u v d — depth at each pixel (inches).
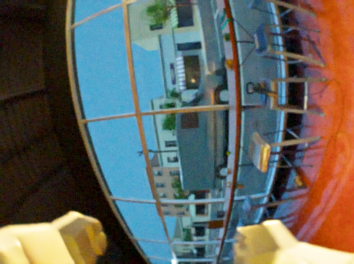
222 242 95.11
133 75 72.75
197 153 250.91
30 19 46.25
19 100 57.80
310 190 50.73
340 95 30.36
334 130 36.31
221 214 88.67
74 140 92.35
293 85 62.16
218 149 243.75
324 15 22.54
